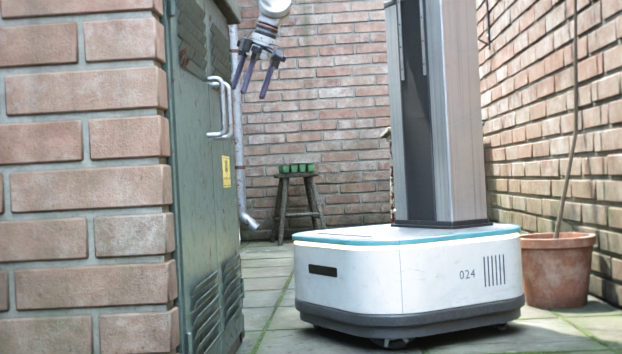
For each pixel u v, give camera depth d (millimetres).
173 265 1235
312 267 2002
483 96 4074
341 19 5427
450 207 2004
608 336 1883
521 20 3190
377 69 5419
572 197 2626
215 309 1567
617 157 2163
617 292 2229
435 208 2053
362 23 5428
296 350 1903
